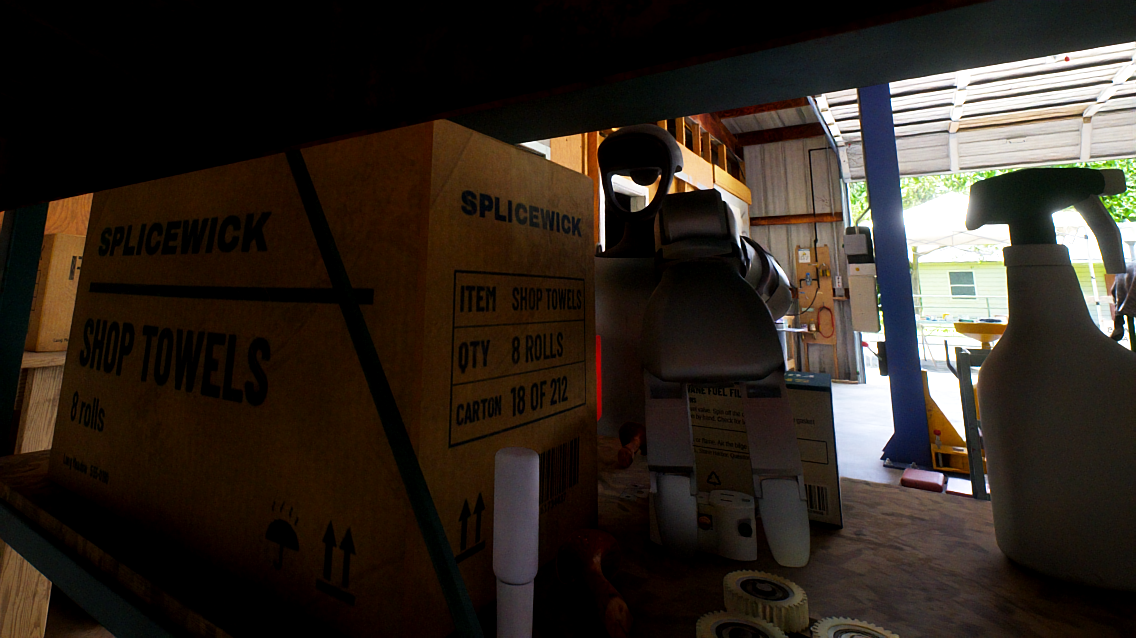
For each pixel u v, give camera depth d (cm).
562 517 36.6
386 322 28.9
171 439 37.5
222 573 33.1
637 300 75.6
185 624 29.4
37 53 33.6
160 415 38.7
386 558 26.3
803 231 859.7
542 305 36.7
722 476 45.9
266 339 33.8
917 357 387.2
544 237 38.0
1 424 55.1
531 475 24.8
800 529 30.4
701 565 35.5
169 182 44.8
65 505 42.7
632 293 76.4
